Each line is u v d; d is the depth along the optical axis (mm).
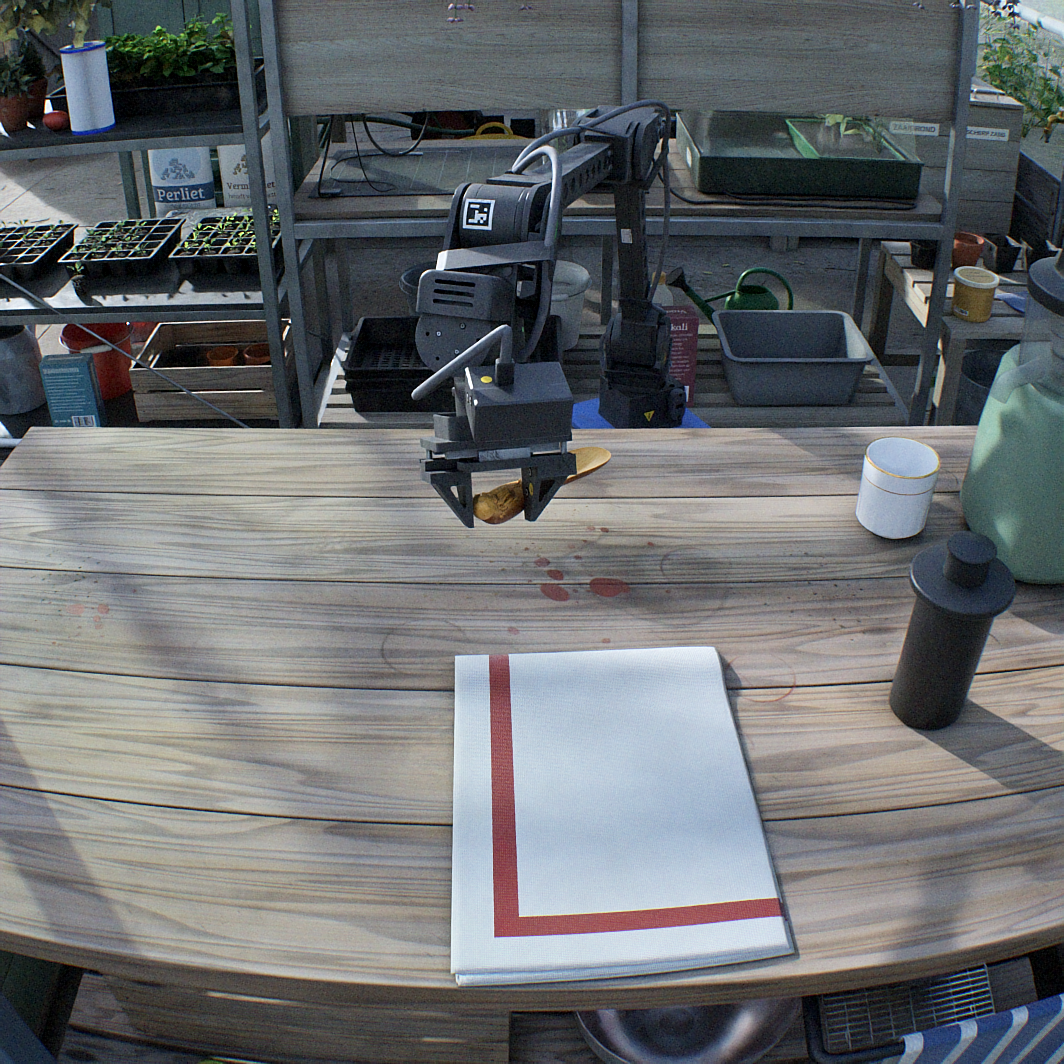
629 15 2048
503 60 2143
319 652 962
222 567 1080
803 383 2531
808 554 1055
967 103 2064
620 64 2129
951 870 685
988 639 913
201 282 2580
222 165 4271
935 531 1073
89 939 673
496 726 863
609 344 1484
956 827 723
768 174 2305
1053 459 907
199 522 1153
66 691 914
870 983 634
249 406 2795
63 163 5936
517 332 810
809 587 1008
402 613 1008
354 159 2679
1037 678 857
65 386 2725
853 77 2096
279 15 2124
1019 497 945
